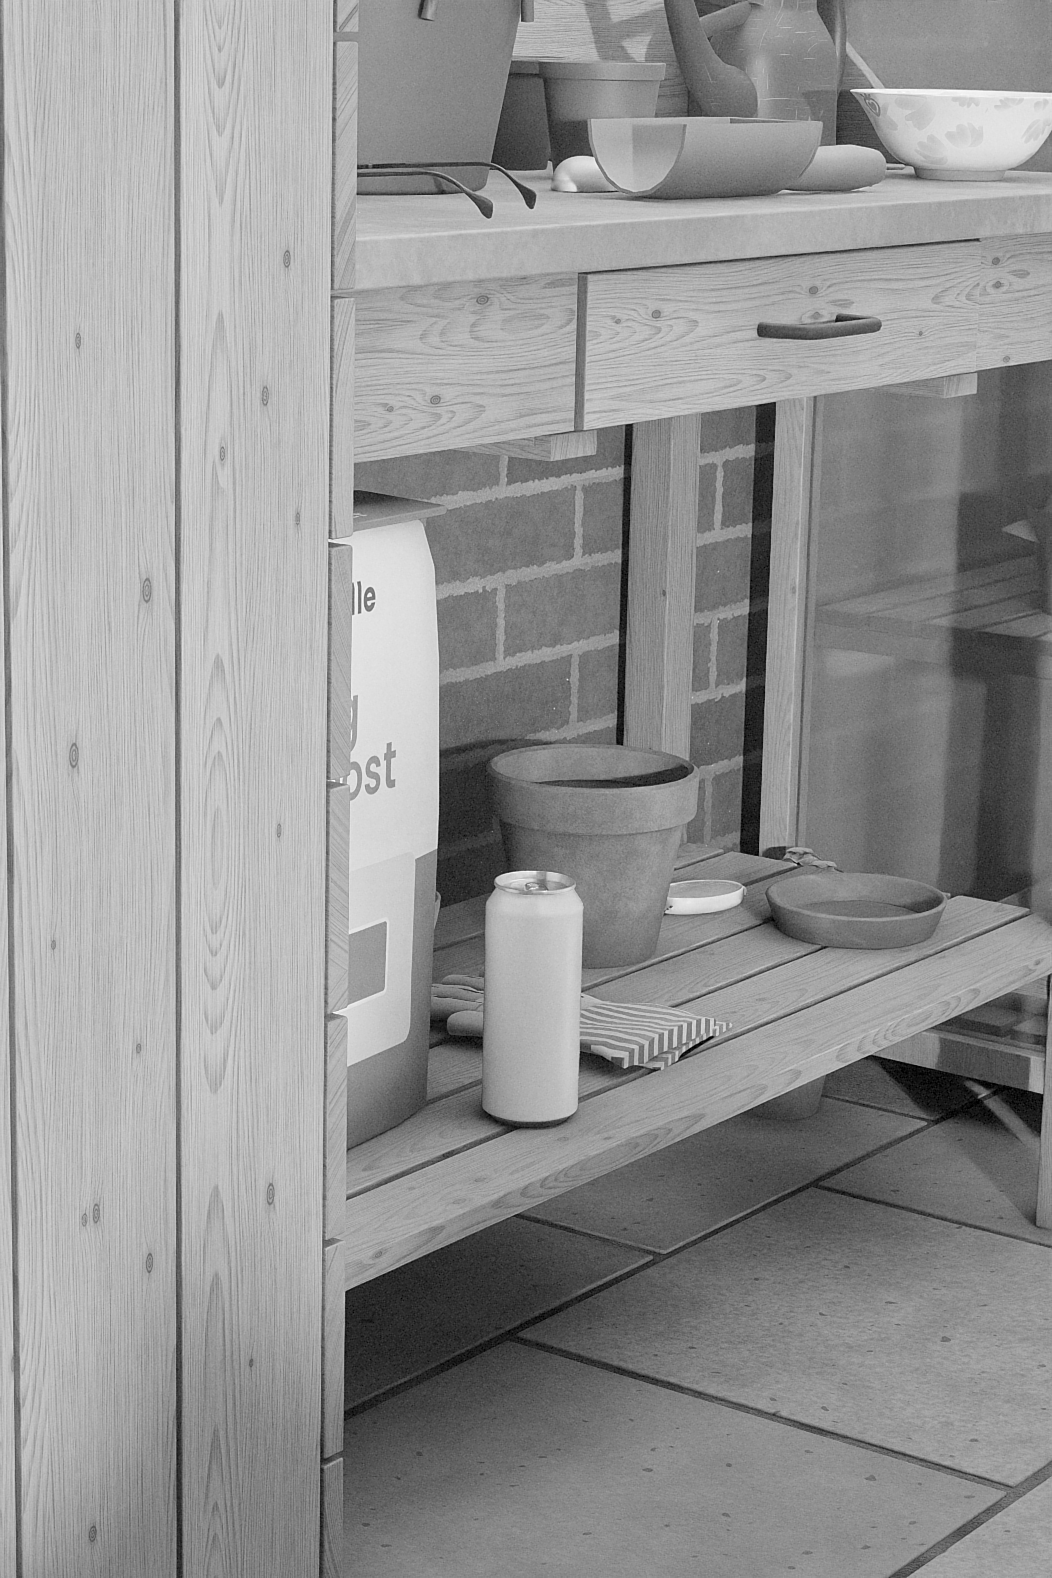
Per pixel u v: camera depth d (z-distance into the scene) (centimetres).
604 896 266.3
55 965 155.4
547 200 224.9
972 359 248.8
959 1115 318.8
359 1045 224.4
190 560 158.6
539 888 229.0
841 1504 235.5
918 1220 290.9
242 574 161.8
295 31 158.9
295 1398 175.1
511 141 261.7
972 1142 311.3
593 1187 297.2
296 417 163.2
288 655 165.5
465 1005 250.1
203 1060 165.0
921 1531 231.7
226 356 158.4
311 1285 174.7
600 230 205.2
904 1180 300.8
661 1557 226.9
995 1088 327.3
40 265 147.7
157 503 156.2
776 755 320.1
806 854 315.9
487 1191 218.3
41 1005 155.0
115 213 151.0
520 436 206.0
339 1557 180.4
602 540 302.5
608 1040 242.8
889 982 267.1
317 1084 172.5
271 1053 169.1
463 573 286.6
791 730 318.7
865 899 287.9
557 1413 249.6
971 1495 237.4
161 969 161.4
